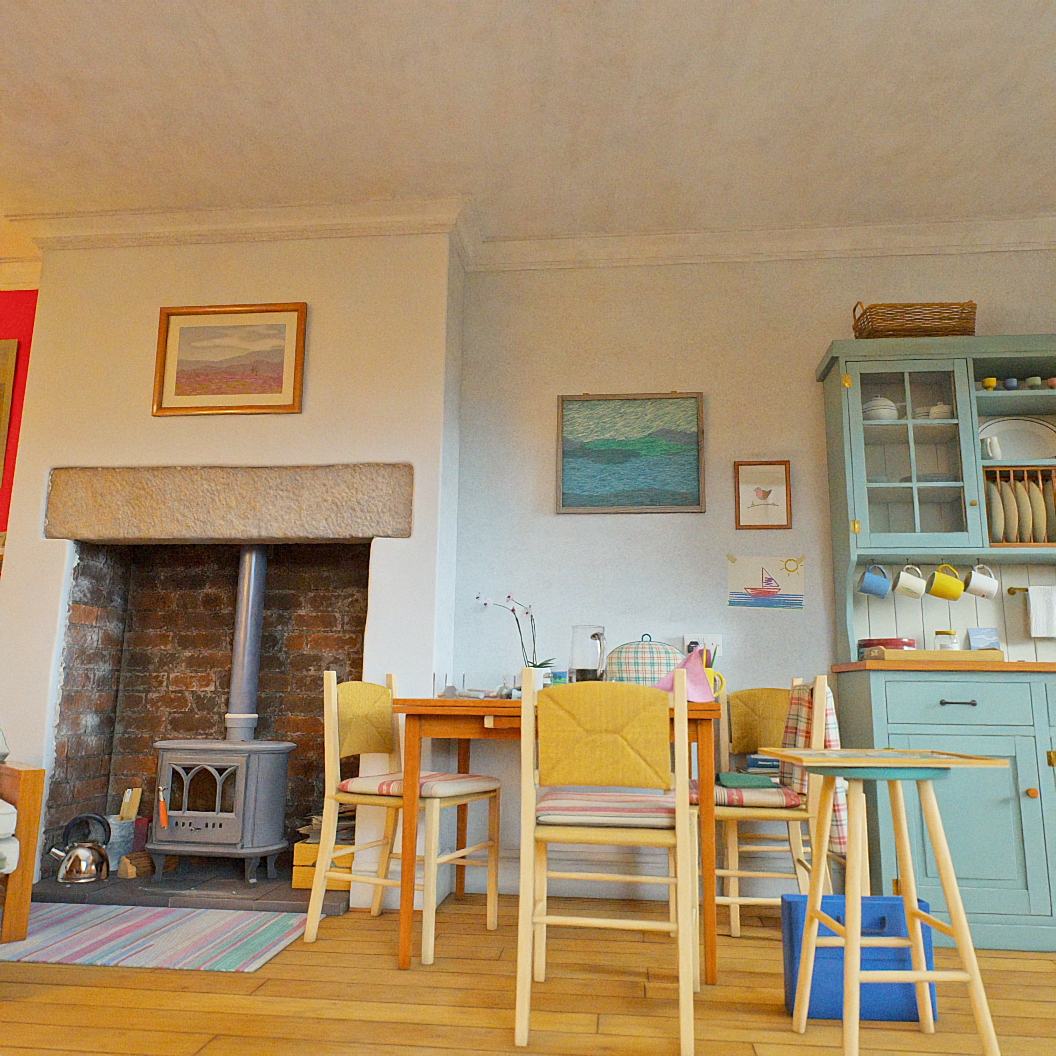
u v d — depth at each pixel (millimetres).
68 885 3174
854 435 3247
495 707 2464
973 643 3299
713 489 3572
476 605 3584
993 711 2832
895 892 2758
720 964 2507
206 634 3795
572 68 2756
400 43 2659
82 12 2554
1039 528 3148
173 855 3520
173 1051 1858
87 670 3582
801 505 3521
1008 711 2828
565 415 3674
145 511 3480
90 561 3606
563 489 3613
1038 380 3260
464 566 3621
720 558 3514
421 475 3356
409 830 2482
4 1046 1873
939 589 3151
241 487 3456
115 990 2225
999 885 2738
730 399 3638
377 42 2656
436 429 3386
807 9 2506
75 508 3513
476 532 3644
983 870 2748
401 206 3500
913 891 2034
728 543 3523
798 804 2456
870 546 3162
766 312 3694
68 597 3458
